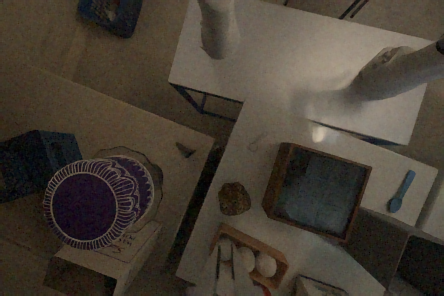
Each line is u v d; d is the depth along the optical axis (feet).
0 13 3.338
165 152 1.912
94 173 1.065
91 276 1.358
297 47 2.061
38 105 1.997
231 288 1.684
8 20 3.472
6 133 2.025
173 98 4.948
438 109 4.524
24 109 2.008
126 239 1.493
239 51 2.103
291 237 1.644
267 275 1.440
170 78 2.158
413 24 4.540
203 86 2.134
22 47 3.827
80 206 1.072
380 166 1.589
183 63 2.146
